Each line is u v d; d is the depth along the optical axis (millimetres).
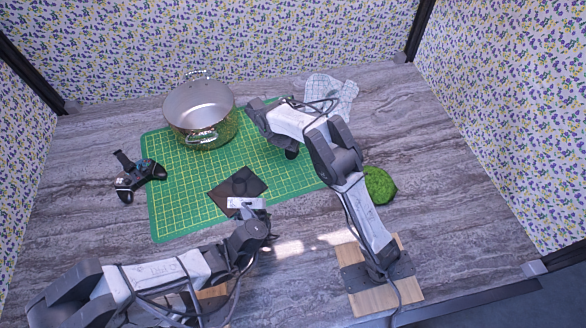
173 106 1085
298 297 801
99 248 874
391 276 798
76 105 1150
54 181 998
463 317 1579
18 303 793
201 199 958
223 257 630
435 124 1133
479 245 878
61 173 1015
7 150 894
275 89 1237
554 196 789
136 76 1132
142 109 1177
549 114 761
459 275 831
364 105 1187
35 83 1025
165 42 1049
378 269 700
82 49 1005
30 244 881
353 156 631
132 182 954
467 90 1032
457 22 1018
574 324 1560
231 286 816
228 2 985
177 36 1041
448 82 1122
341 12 1102
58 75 1061
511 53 836
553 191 789
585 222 722
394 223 915
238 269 645
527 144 839
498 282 821
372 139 1094
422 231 901
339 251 853
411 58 1312
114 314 449
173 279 514
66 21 925
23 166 943
